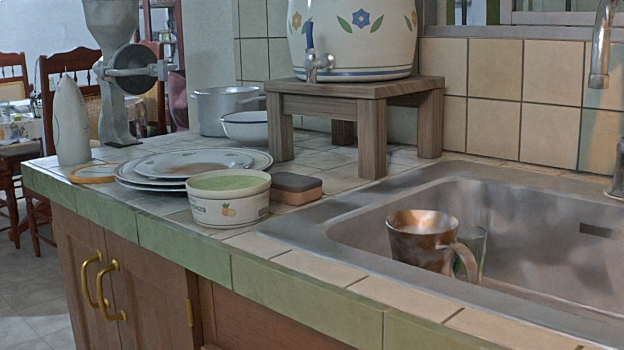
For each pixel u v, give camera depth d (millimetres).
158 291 877
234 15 1487
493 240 913
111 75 1135
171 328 855
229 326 776
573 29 924
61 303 2467
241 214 722
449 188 924
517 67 979
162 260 830
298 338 674
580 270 813
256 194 726
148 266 866
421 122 1056
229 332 780
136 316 954
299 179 842
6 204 3040
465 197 929
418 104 1053
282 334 695
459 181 926
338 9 909
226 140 1297
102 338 1089
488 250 922
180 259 743
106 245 965
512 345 437
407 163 1033
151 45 3576
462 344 452
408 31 951
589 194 805
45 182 1064
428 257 694
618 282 773
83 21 5399
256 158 983
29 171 1124
